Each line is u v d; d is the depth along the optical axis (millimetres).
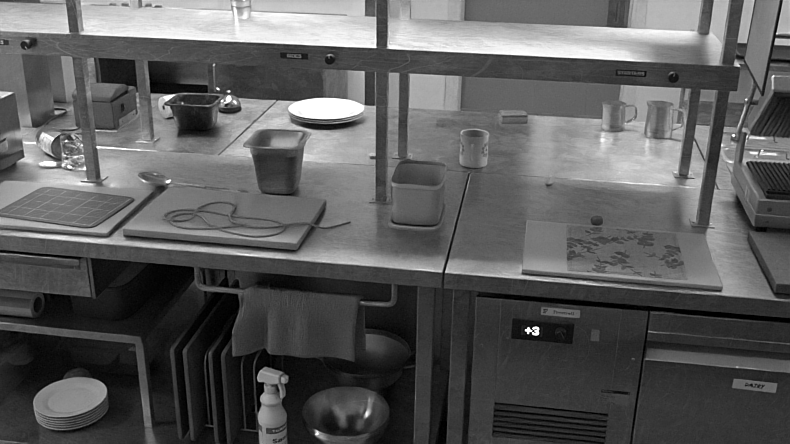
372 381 2683
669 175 2734
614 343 2121
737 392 2118
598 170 2766
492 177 2695
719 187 2644
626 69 2239
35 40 2465
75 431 2608
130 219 2360
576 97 5253
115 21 2613
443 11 5115
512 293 2090
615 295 2050
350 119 3159
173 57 2420
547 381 2189
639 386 2164
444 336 2897
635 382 2152
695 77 2219
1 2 2899
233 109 3285
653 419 2182
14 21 2599
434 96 5313
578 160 2851
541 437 2256
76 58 2477
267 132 2598
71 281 2313
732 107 4892
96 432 2606
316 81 4447
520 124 3206
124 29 2505
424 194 2286
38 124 3139
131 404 2738
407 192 2291
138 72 2883
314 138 3022
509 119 3201
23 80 3037
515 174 2722
